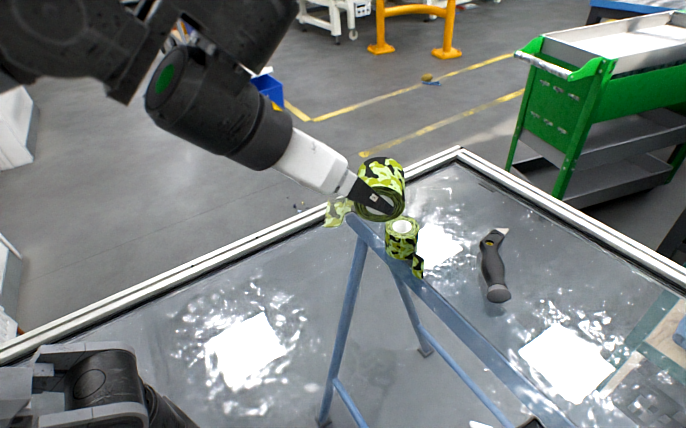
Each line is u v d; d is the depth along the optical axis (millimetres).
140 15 216
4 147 2467
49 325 541
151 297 579
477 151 2279
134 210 2067
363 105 2919
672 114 1693
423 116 2697
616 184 1683
